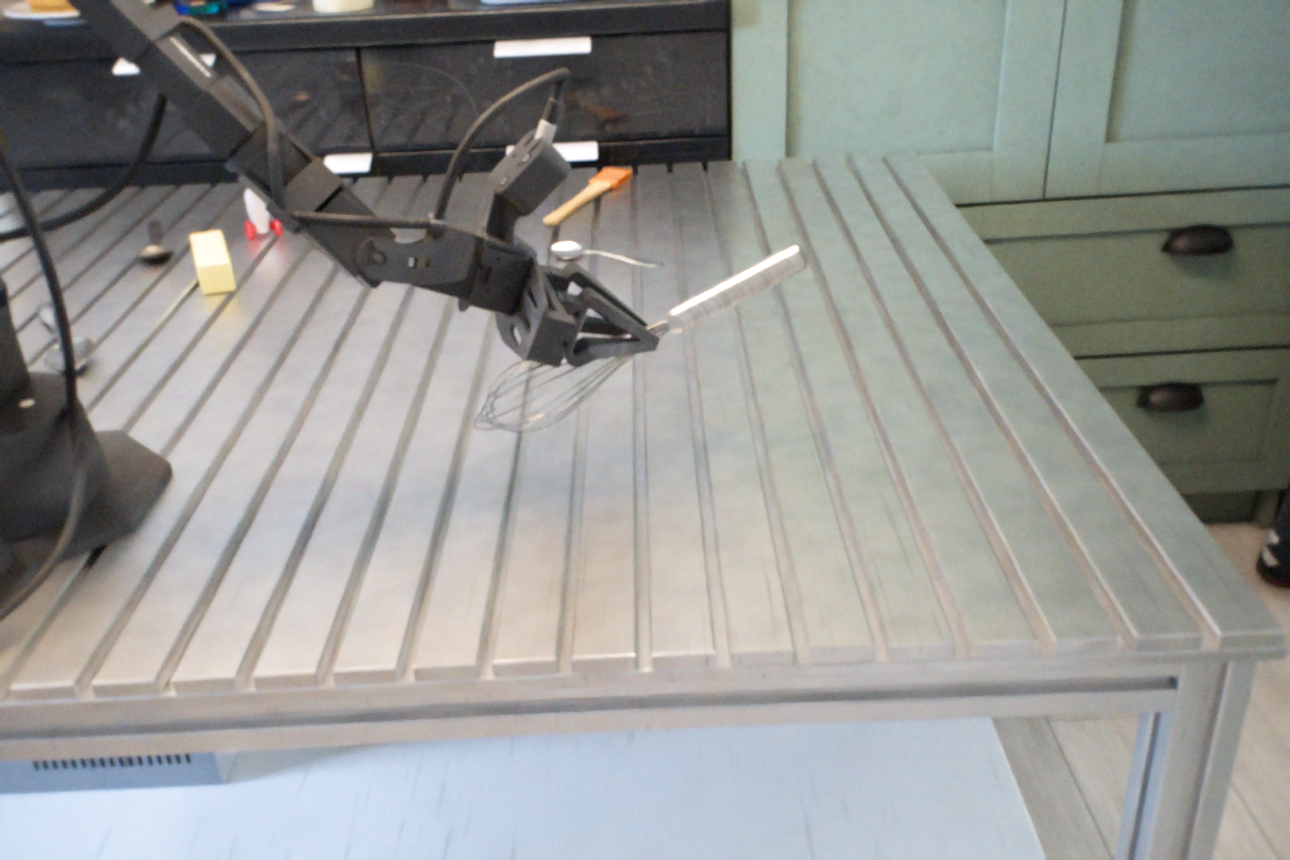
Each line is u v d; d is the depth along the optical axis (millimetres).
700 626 747
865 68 1706
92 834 1280
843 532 854
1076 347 1902
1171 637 721
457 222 1474
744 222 1424
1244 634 721
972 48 1697
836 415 984
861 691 763
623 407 1016
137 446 974
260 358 1140
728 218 1440
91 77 1679
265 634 783
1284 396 1948
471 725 761
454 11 1639
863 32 1684
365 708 754
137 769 1321
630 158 1743
